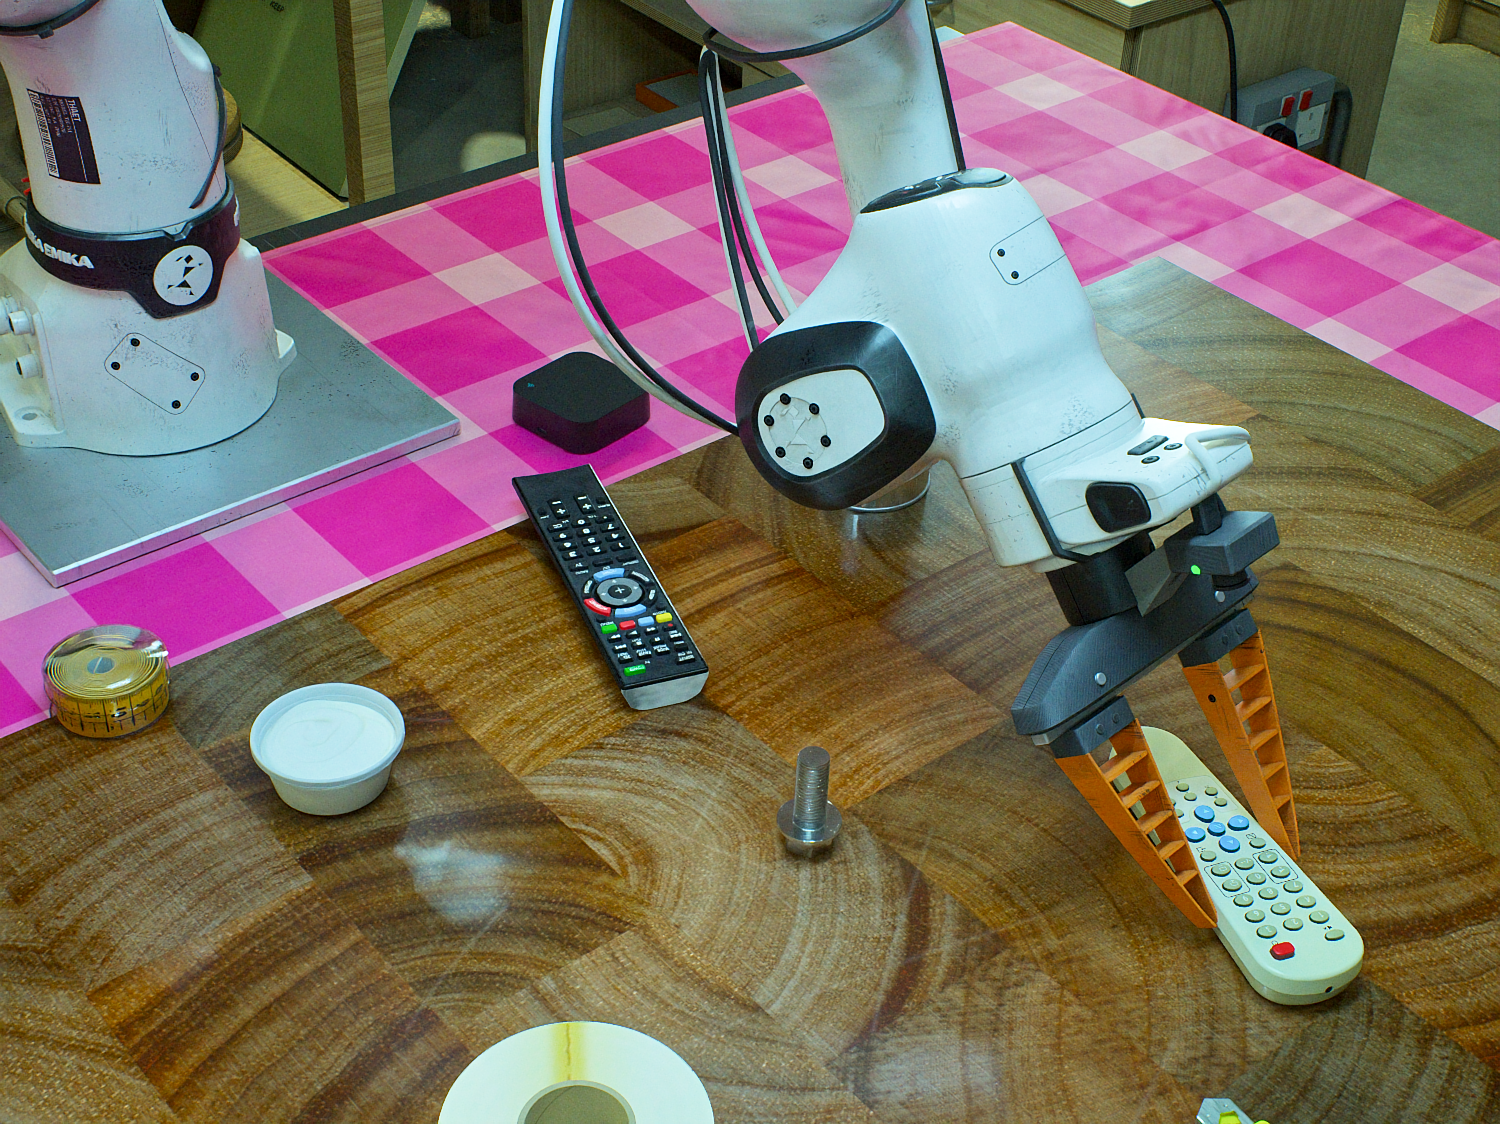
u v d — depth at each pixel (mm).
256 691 1117
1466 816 1074
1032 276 941
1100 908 1012
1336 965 957
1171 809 979
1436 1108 922
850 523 1262
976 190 942
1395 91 3875
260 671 1130
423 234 1537
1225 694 1011
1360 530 1276
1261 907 984
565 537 1202
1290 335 1464
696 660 1120
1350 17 2536
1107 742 1110
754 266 1085
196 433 1276
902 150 1050
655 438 1330
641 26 3445
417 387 1346
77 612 1167
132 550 1203
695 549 1234
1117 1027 952
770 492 1285
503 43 3898
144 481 1250
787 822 1029
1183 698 1141
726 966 973
